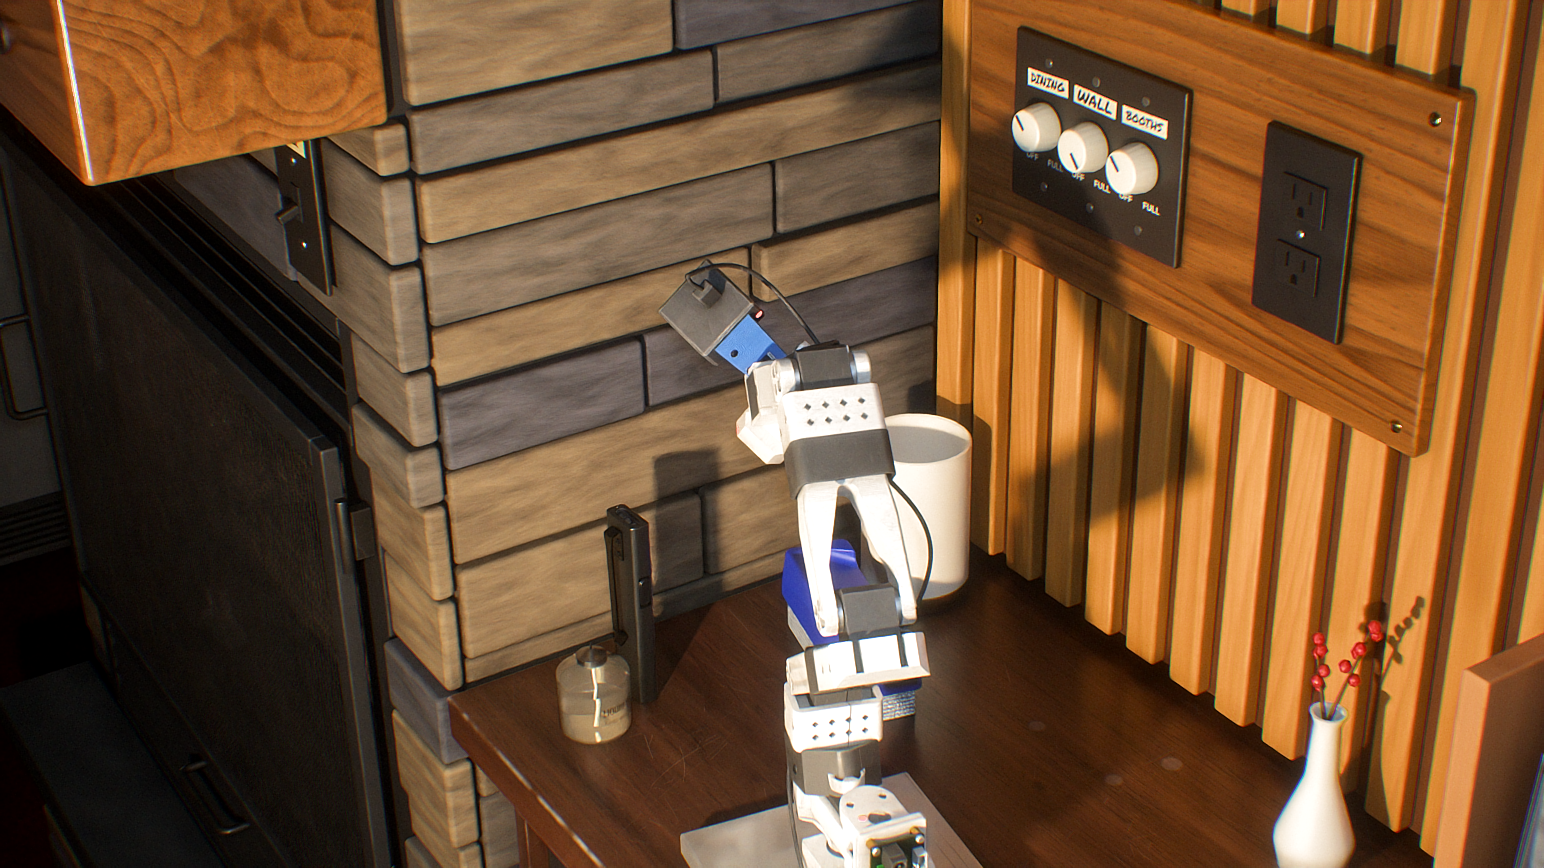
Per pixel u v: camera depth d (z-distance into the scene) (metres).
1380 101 1.152
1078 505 1.514
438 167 1.346
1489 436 1.167
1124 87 1.317
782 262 1.518
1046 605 1.578
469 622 1.494
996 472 1.585
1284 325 1.261
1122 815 1.358
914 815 1.208
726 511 1.583
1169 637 1.479
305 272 1.462
